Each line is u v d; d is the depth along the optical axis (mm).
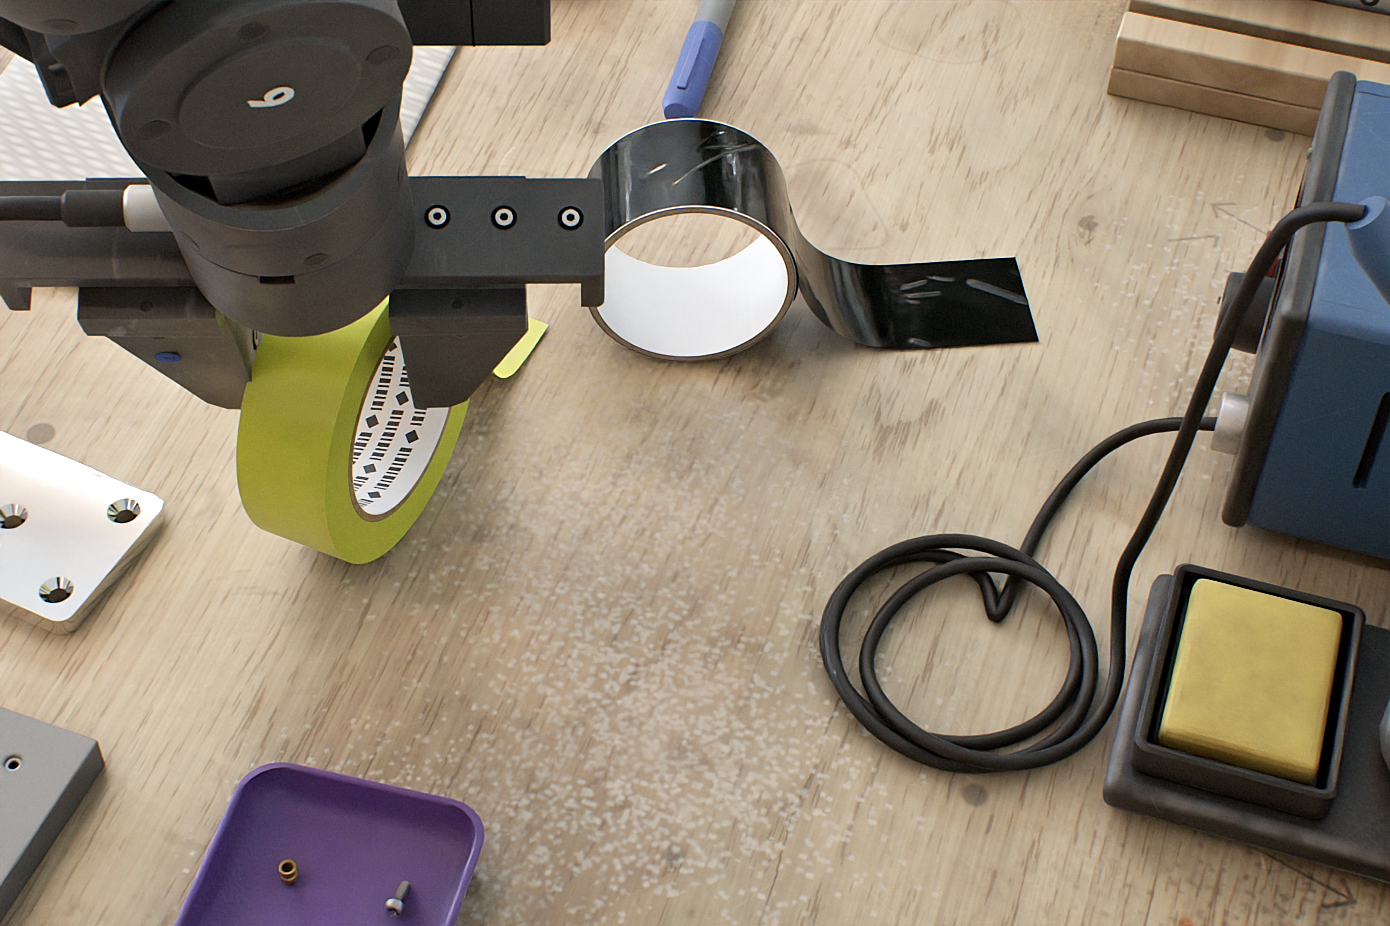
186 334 570
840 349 741
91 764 623
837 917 602
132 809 622
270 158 450
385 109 468
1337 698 625
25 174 787
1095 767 634
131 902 603
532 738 639
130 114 415
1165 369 736
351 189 468
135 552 679
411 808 612
